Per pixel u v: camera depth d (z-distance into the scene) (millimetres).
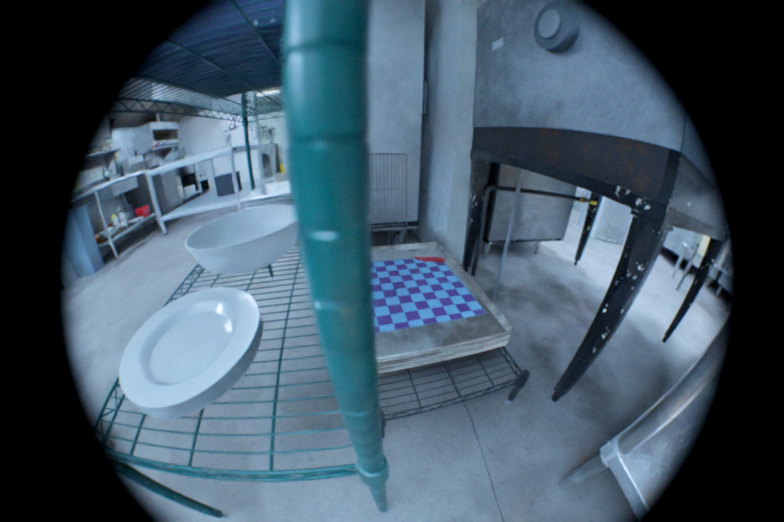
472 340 642
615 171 391
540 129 607
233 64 278
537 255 1693
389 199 1439
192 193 3344
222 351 275
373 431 141
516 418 656
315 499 454
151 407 167
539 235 1495
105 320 871
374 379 115
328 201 61
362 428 131
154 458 412
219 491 410
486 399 727
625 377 719
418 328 716
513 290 1279
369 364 104
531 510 408
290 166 61
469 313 775
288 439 590
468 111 1012
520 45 542
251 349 278
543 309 1132
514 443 585
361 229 71
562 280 1387
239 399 677
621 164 369
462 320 747
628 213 1900
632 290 403
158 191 2374
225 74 311
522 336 974
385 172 1343
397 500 469
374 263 1050
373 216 1474
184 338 285
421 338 681
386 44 928
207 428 562
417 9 823
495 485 486
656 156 275
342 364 97
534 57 510
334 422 655
